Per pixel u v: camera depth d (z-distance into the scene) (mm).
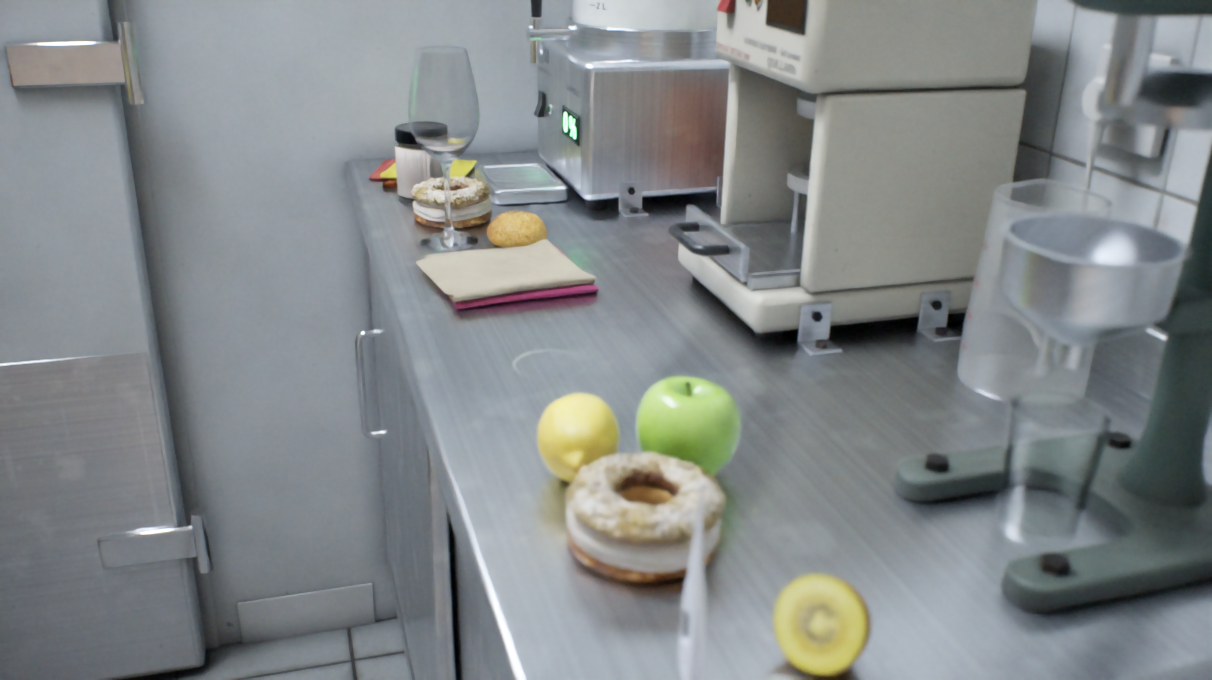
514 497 764
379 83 1665
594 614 642
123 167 1532
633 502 725
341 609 1995
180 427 1776
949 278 1056
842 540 720
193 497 1829
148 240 1650
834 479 795
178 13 1546
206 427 1792
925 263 1040
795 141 1173
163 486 1725
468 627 1166
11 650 1756
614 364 981
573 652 609
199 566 1780
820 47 925
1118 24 607
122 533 1735
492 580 671
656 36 1392
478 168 1565
